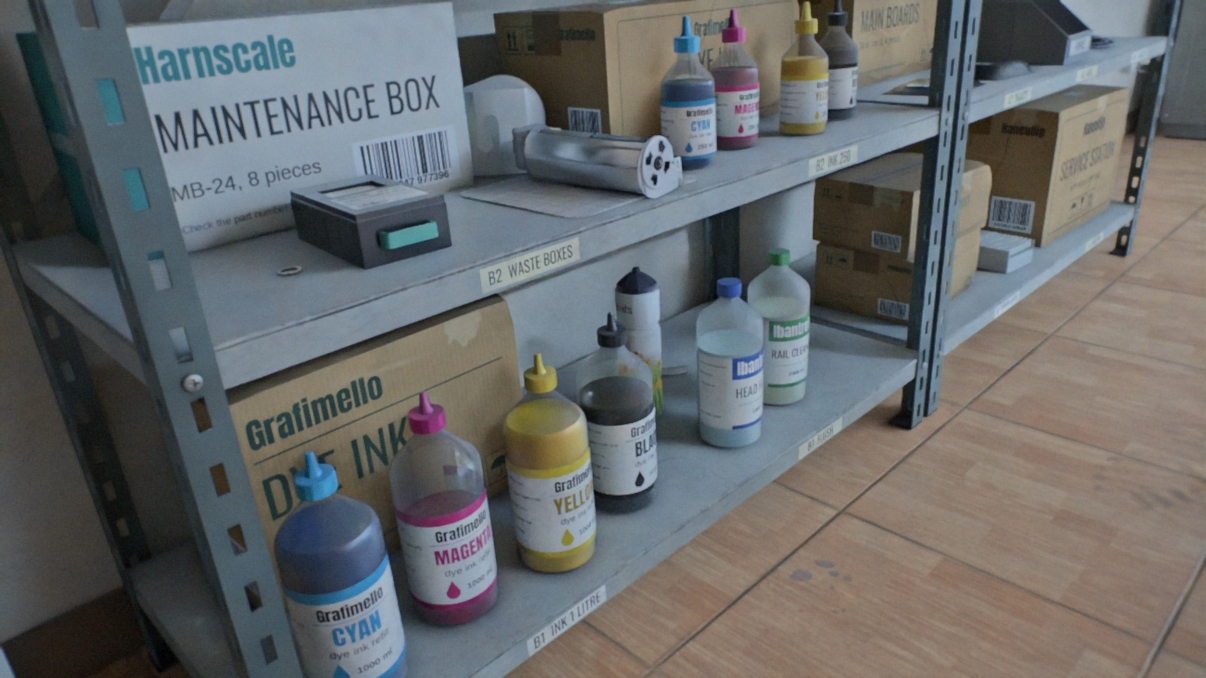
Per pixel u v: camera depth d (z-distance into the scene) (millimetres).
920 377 1366
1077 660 927
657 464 1105
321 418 856
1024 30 1586
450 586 826
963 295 1585
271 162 779
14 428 884
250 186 771
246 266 702
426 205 693
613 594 921
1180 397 1444
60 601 959
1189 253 2098
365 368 879
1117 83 3207
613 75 990
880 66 1488
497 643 824
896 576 1070
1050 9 1670
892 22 1483
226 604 599
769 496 1247
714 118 927
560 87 1042
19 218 815
